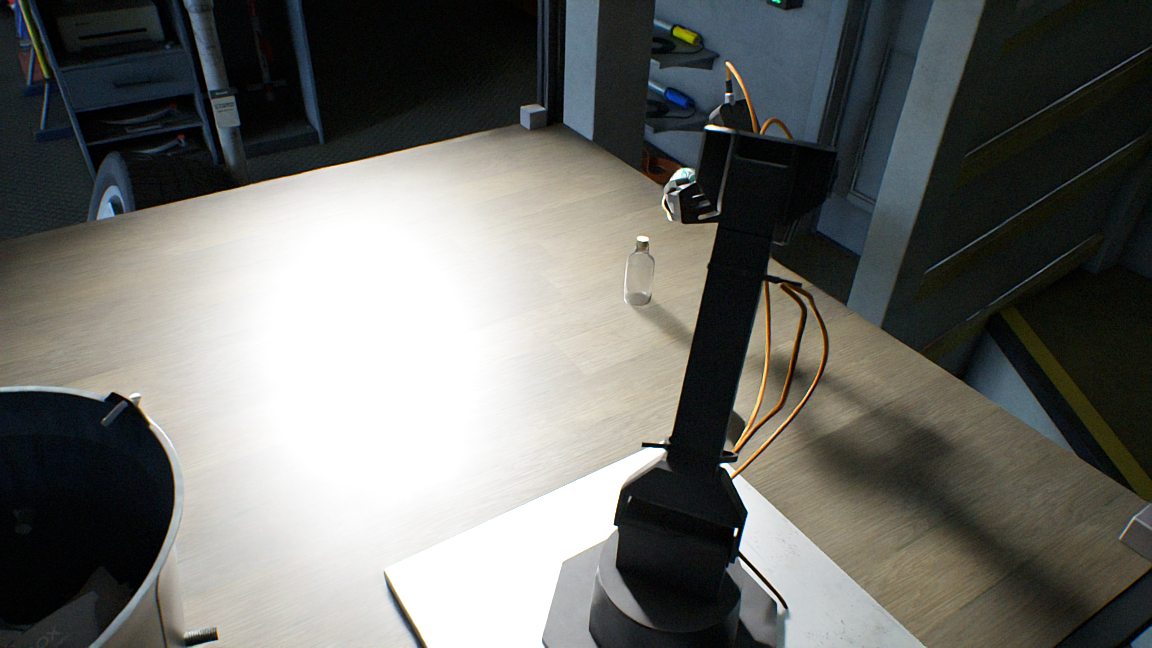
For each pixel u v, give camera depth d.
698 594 0.688
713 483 0.644
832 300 1.206
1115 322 1.913
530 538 0.833
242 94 3.636
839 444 0.970
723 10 3.043
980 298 1.884
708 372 0.632
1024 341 1.844
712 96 3.238
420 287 1.205
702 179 0.622
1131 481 1.514
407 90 4.098
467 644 0.738
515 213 1.385
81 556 0.728
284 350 1.082
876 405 1.026
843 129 2.837
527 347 1.100
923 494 0.912
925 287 1.678
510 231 1.338
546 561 0.811
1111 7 1.518
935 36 1.346
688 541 0.658
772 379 1.061
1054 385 1.725
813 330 1.146
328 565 0.818
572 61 1.986
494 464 0.931
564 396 1.025
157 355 1.068
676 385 1.047
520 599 0.776
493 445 0.955
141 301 1.160
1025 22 1.360
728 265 0.610
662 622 0.667
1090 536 0.871
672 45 3.177
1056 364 1.781
